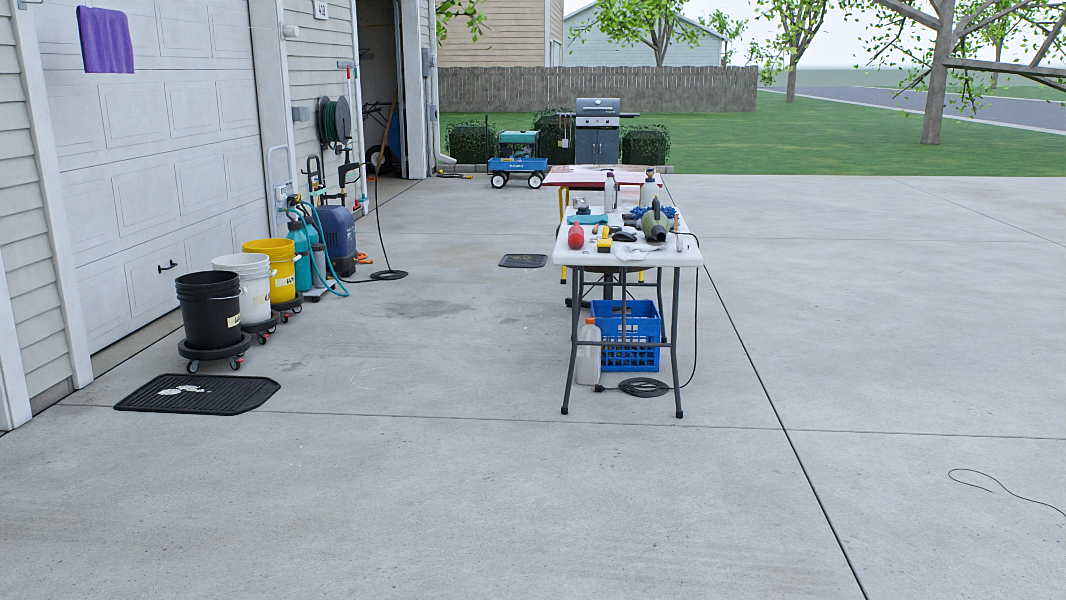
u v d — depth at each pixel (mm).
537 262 6305
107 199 4392
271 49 6121
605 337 4353
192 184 5290
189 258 5276
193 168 5299
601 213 4189
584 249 3361
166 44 4943
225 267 4316
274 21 6062
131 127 4597
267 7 6039
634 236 3512
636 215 3919
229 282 3999
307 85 6771
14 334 3413
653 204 3554
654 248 3326
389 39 11396
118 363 4208
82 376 3867
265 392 3806
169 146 5011
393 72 11517
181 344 4086
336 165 7533
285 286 4830
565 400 3544
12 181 3412
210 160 5529
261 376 3977
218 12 5597
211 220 5567
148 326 4807
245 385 3878
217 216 5652
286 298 4854
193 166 5302
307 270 5284
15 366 3423
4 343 3357
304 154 6715
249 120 6120
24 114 3479
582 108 10825
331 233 5779
